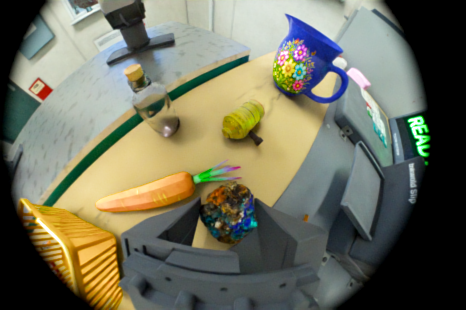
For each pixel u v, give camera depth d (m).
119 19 0.127
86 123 0.130
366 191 0.061
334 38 0.467
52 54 0.469
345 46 0.271
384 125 0.145
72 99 0.157
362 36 0.181
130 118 0.156
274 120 0.172
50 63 0.502
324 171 0.133
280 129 0.165
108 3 0.080
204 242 0.100
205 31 0.271
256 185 0.130
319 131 0.163
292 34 0.114
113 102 0.148
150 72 0.178
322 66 0.112
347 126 0.150
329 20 0.407
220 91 0.194
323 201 0.113
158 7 1.051
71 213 0.080
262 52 1.083
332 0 0.289
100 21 0.697
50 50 0.422
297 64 0.129
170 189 0.100
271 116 0.175
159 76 0.171
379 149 0.112
